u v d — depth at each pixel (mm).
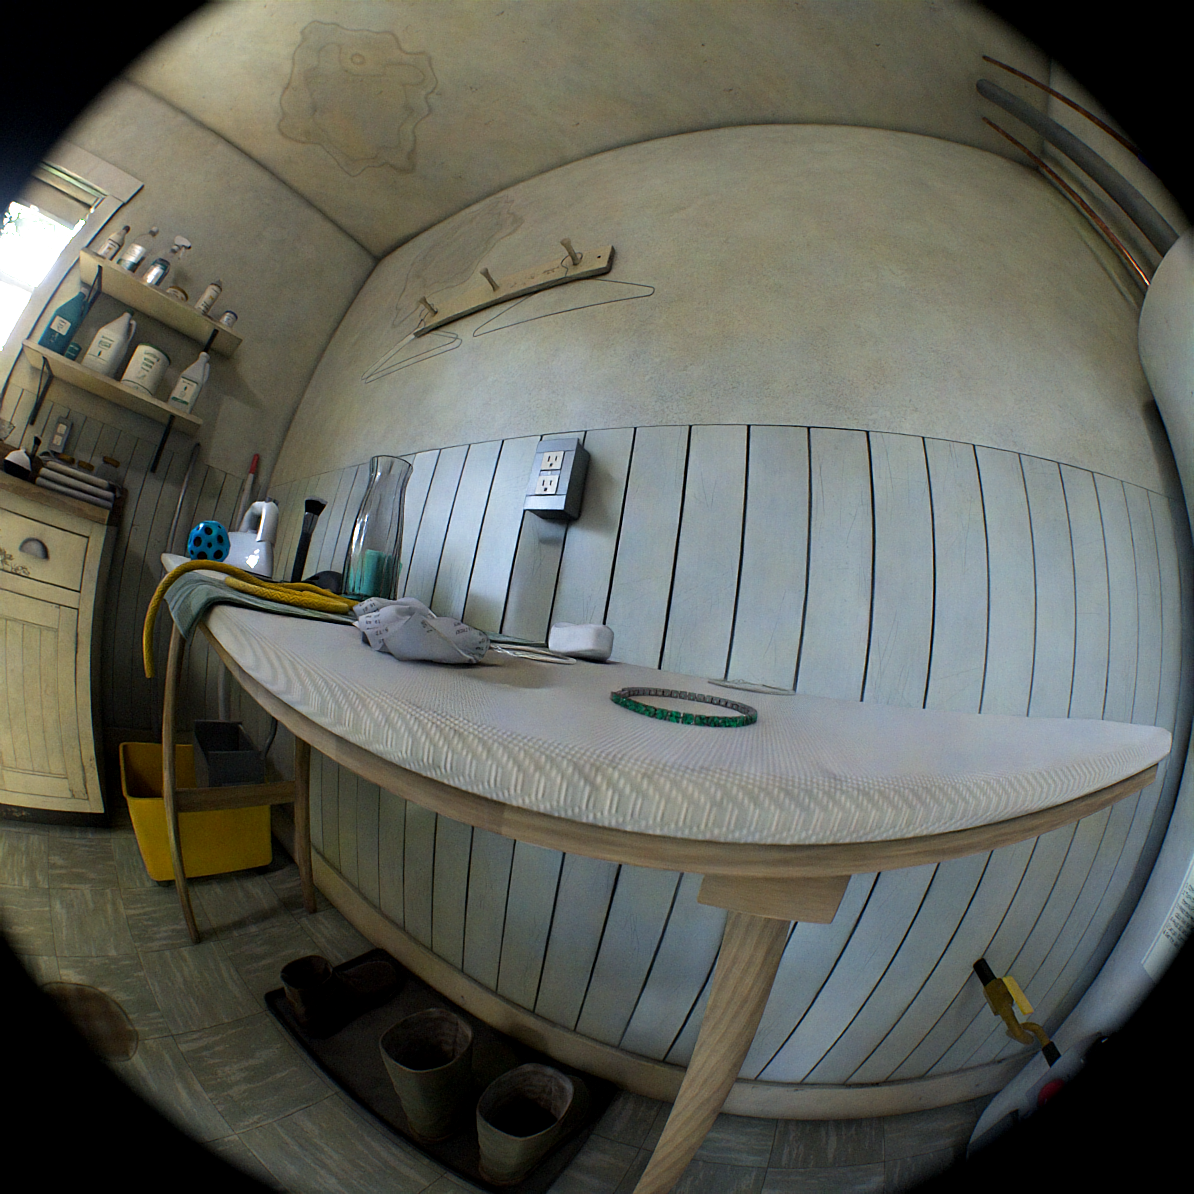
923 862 64
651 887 418
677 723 124
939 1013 163
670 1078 278
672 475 528
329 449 1010
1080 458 256
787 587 438
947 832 65
